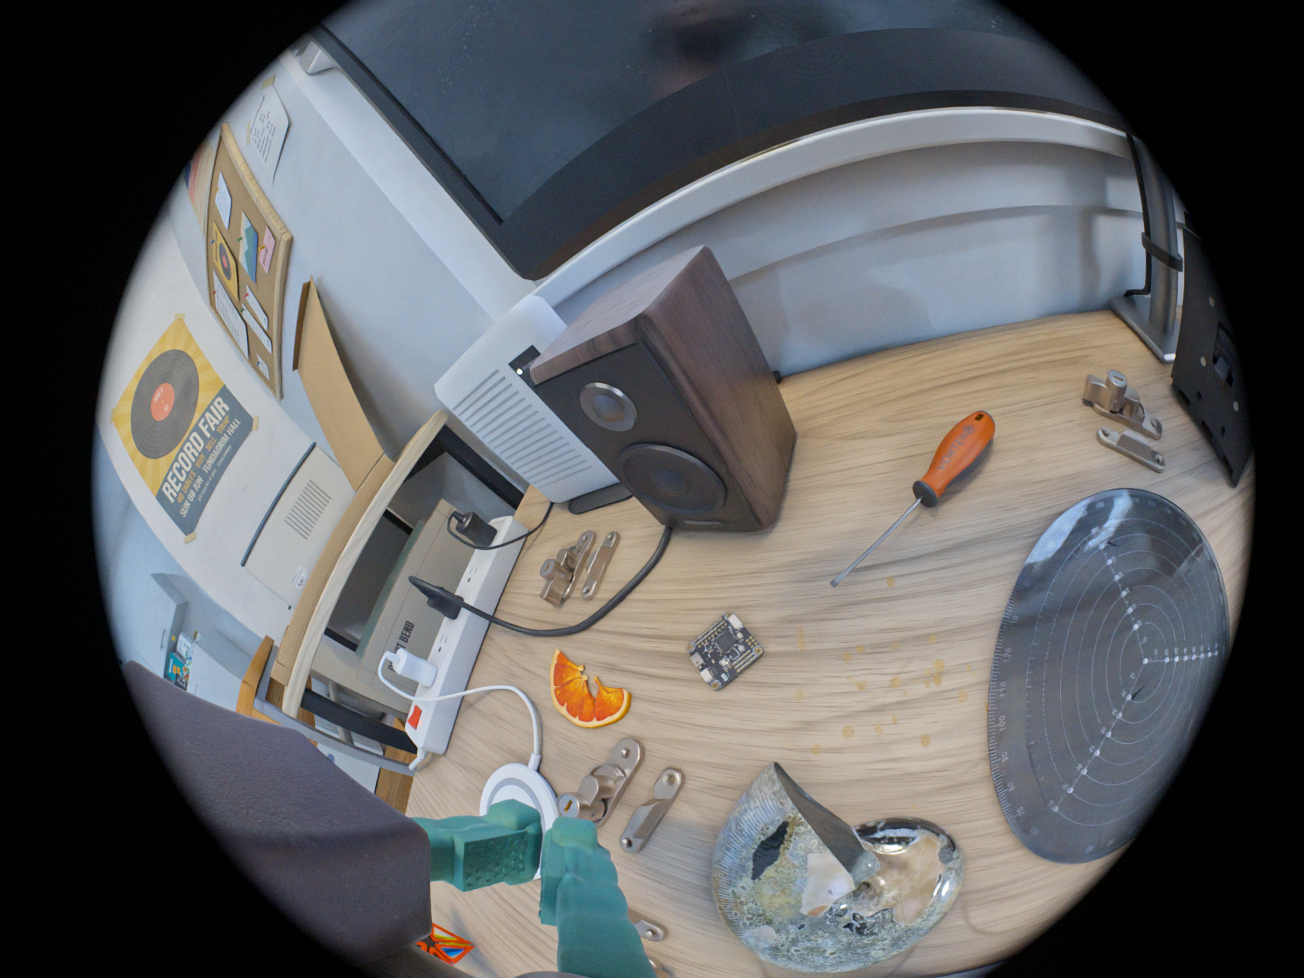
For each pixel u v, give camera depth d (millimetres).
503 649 288
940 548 152
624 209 64
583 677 221
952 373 209
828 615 169
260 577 358
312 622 249
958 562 142
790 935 51
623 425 174
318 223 218
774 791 108
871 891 59
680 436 168
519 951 68
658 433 172
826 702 140
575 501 360
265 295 294
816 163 151
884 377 248
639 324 128
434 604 287
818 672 152
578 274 253
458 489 708
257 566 357
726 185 179
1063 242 119
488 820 71
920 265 209
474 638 302
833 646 157
